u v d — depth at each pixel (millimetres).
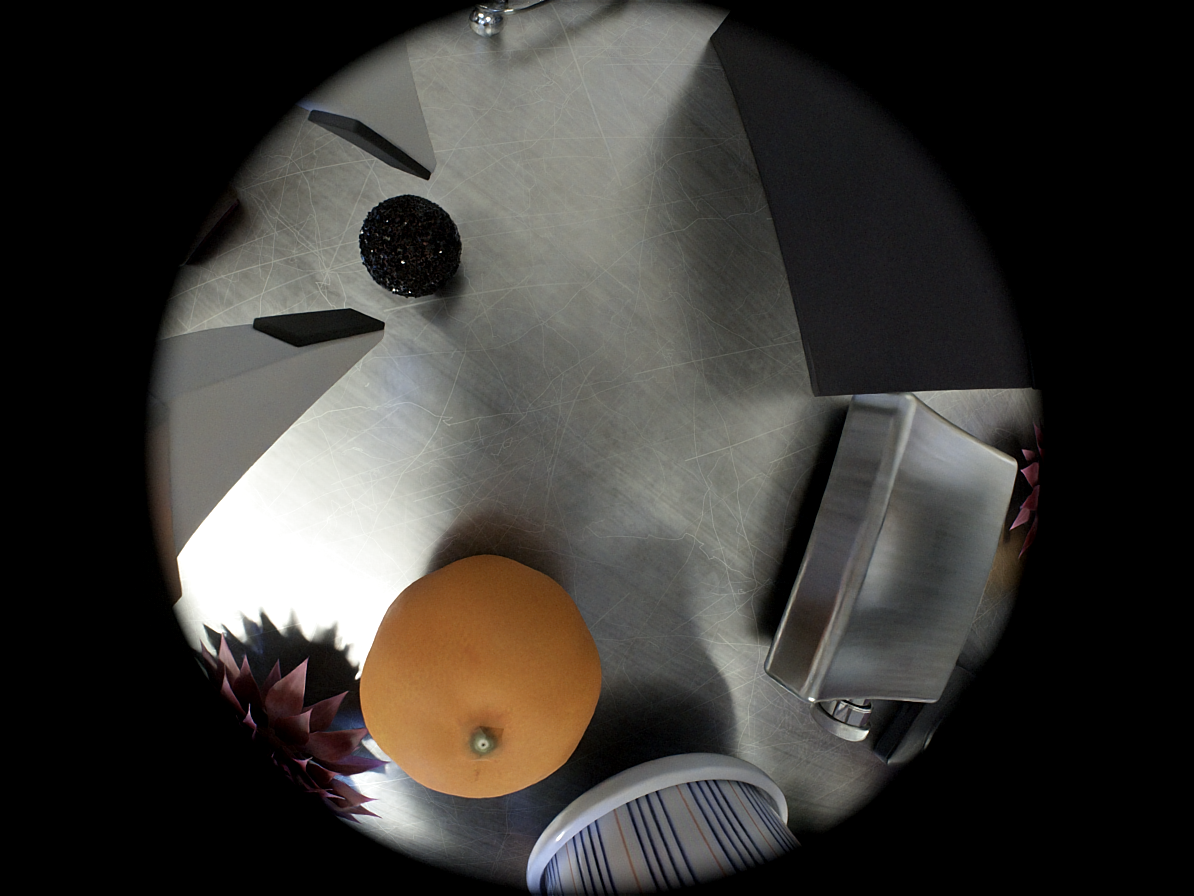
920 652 133
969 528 134
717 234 129
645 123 121
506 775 75
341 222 105
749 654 144
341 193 104
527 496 122
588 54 115
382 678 76
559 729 78
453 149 110
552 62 113
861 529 120
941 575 133
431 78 106
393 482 114
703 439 133
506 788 77
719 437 134
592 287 122
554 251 118
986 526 134
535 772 77
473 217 113
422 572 117
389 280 93
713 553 137
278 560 108
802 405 140
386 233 86
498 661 76
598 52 116
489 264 115
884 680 131
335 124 50
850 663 123
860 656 125
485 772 74
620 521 129
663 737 139
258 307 102
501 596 85
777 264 134
